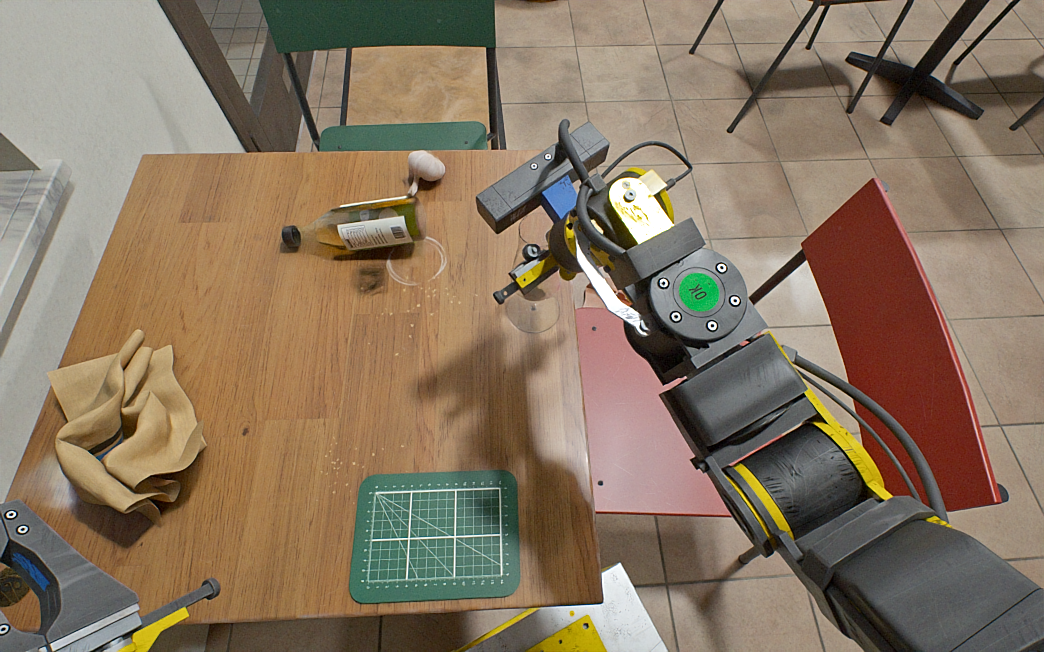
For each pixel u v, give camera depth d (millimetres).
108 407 539
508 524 576
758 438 336
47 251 794
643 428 938
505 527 574
